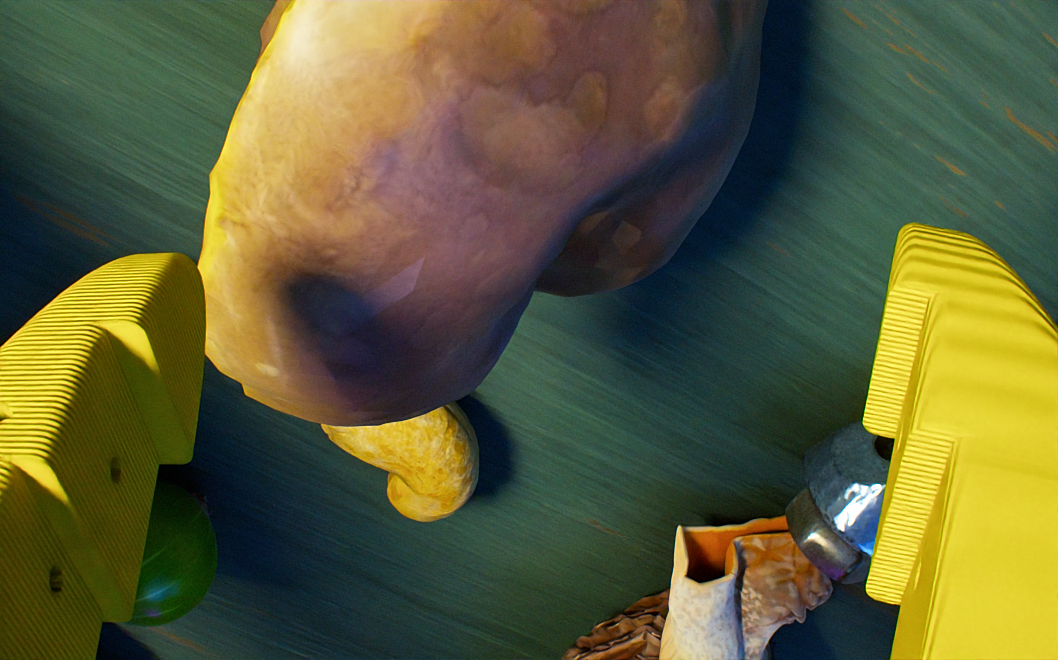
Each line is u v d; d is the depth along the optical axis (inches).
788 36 4.73
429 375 3.88
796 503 6.16
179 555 6.58
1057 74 4.70
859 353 5.94
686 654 6.69
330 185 3.15
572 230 3.67
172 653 8.75
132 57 5.05
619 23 3.34
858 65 4.79
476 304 3.58
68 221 5.76
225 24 4.91
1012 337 2.25
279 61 3.02
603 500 6.93
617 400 6.32
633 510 6.97
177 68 5.08
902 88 4.84
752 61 4.10
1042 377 2.16
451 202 3.27
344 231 3.25
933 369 2.19
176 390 2.68
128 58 5.06
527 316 5.95
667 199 4.08
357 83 3.02
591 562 7.38
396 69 3.02
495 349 4.20
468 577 7.60
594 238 4.15
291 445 6.82
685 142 3.95
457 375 4.09
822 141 5.07
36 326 2.47
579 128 3.37
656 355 6.07
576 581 7.54
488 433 6.60
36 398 2.29
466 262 3.43
